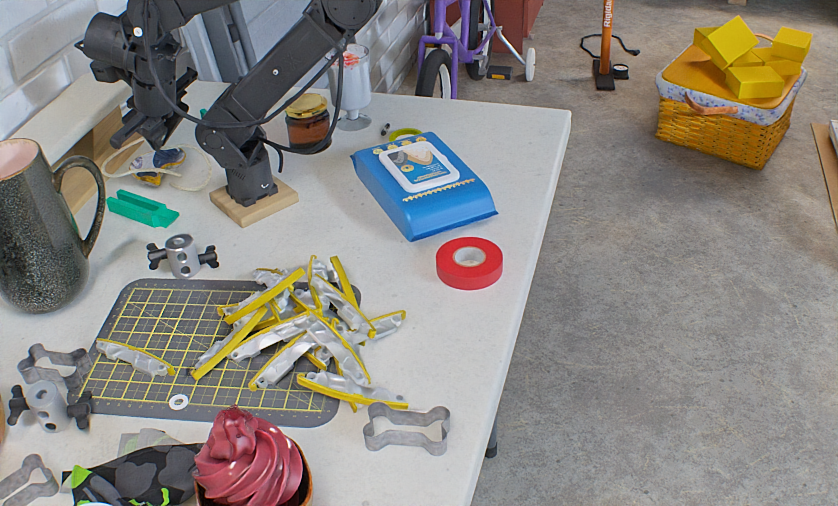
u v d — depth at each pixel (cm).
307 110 115.1
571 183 244.9
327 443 75.8
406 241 101.2
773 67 247.2
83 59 126.4
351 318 85.4
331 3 86.3
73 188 112.9
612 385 178.1
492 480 159.1
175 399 80.5
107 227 106.8
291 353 83.6
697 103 245.0
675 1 368.9
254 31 161.8
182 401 80.4
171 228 105.9
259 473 61.4
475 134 122.1
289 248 101.1
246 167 101.5
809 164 248.8
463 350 85.3
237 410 61.4
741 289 201.7
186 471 71.6
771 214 227.5
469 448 74.7
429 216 99.1
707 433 165.1
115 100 116.5
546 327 194.5
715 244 217.4
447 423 75.4
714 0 369.5
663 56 317.8
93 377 83.4
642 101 286.6
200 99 136.9
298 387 81.6
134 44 96.0
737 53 240.2
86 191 112.0
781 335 187.2
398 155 108.0
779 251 213.4
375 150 110.5
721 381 176.8
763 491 151.8
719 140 249.2
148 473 72.0
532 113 126.8
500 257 94.6
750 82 233.9
